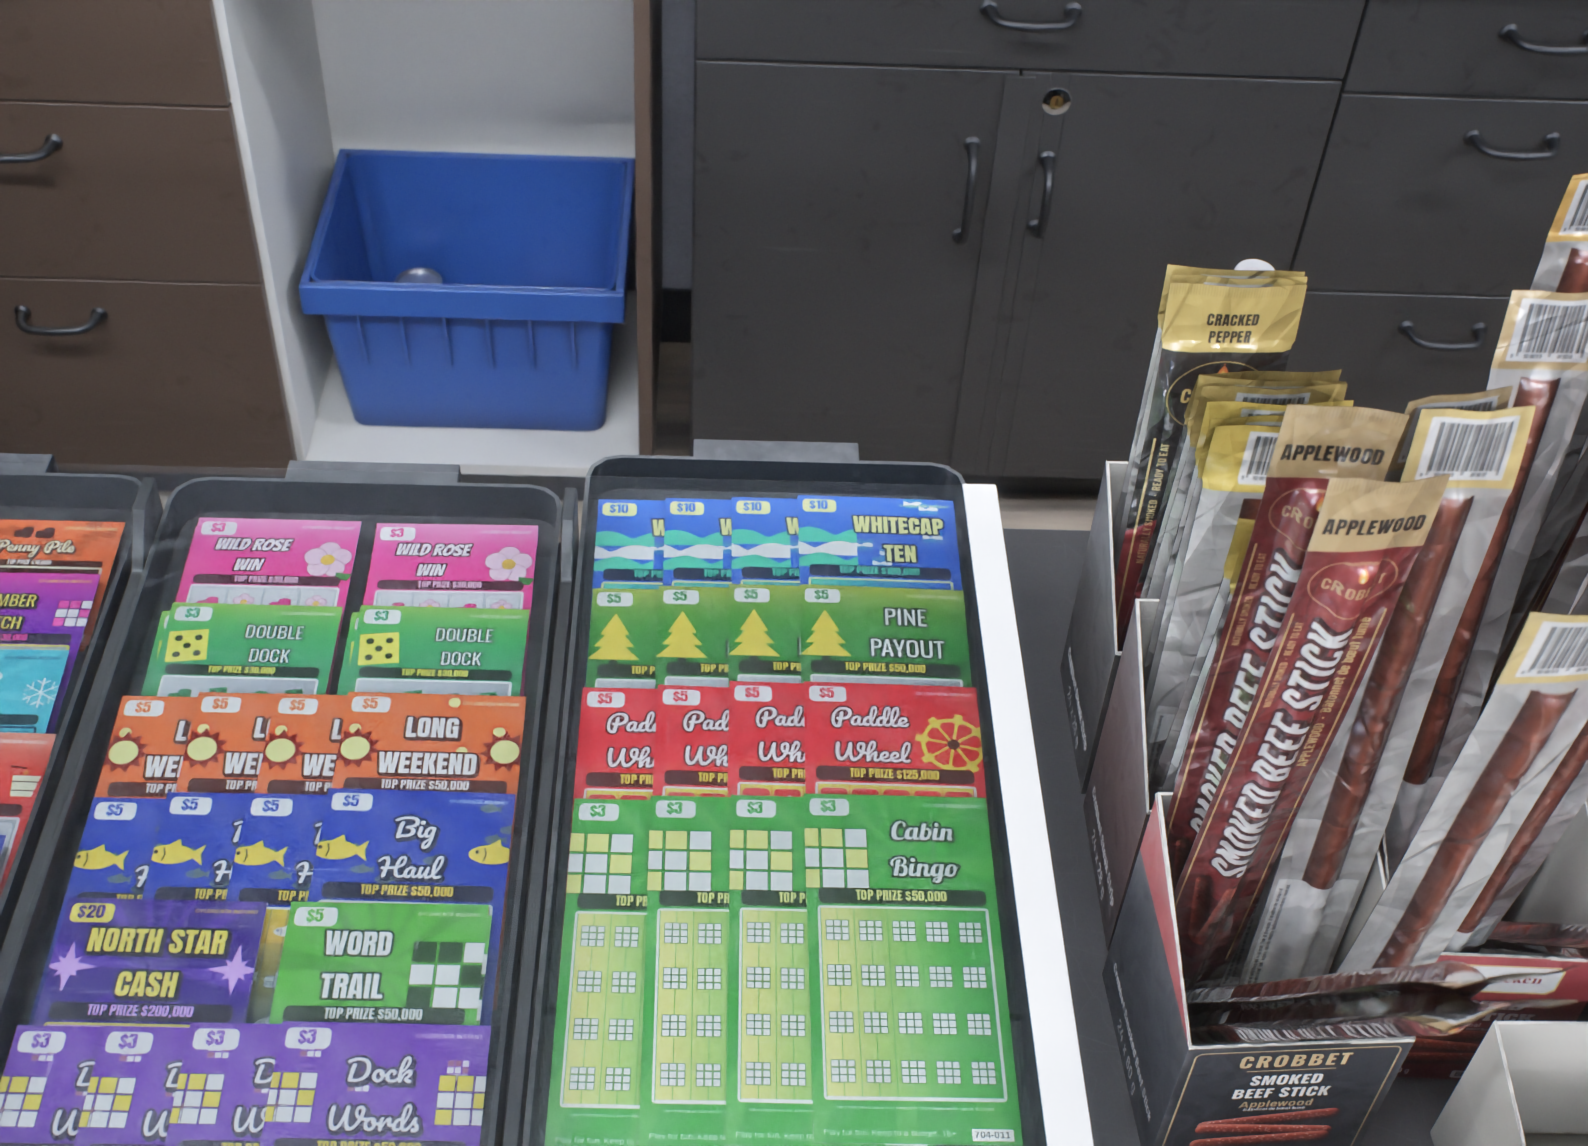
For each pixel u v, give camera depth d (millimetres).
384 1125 867
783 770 1033
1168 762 907
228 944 933
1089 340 2405
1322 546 680
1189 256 2314
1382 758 806
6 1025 899
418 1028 900
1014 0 2070
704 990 934
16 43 2063
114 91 2106
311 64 2503
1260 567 744
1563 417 788
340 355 2474
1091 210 2265
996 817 1029
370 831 987
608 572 1144
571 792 1037
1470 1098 854
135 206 2213
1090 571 1033
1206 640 835
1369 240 2300
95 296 2304
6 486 1174
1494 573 830
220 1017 906
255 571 1134
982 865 991
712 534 1167
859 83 2141
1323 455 703
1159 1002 852
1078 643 1062
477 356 2475
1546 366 774
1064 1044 869
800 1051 914
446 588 1132
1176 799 846
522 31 2533
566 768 1037
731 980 938
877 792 1026
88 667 1055
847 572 1151
